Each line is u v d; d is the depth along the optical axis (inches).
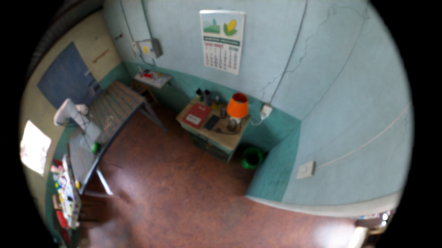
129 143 68.70
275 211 46.46
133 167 59.94
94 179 50.85
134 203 47.91
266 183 33.51
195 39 26.04
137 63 52.31
